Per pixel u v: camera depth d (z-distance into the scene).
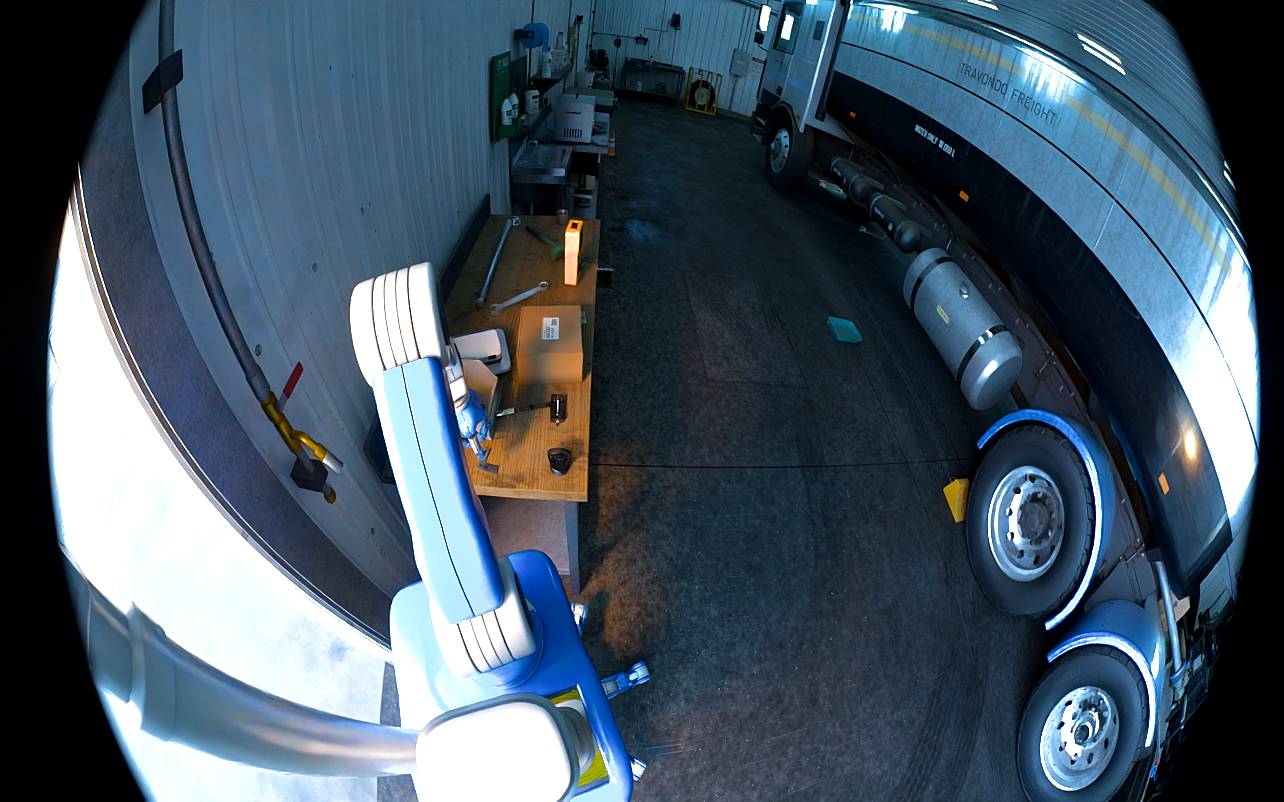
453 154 1.220
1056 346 2.079
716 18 7.339
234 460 0.294
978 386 2.046
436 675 0.421
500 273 1.428
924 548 1.980
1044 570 1.294
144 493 0.785
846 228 5.201
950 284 2.338
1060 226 1.203
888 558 1.911
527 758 0.224
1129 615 0.621
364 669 1.113
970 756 1.127
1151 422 0.611
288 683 0.901
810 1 3.610
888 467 2.351
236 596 0.973
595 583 1.622
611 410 2.238
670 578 1.697
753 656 1.517
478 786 0.199
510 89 1.688
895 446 2.490
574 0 3.579
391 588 0.934
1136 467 0.713
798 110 4.350
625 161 4.978
